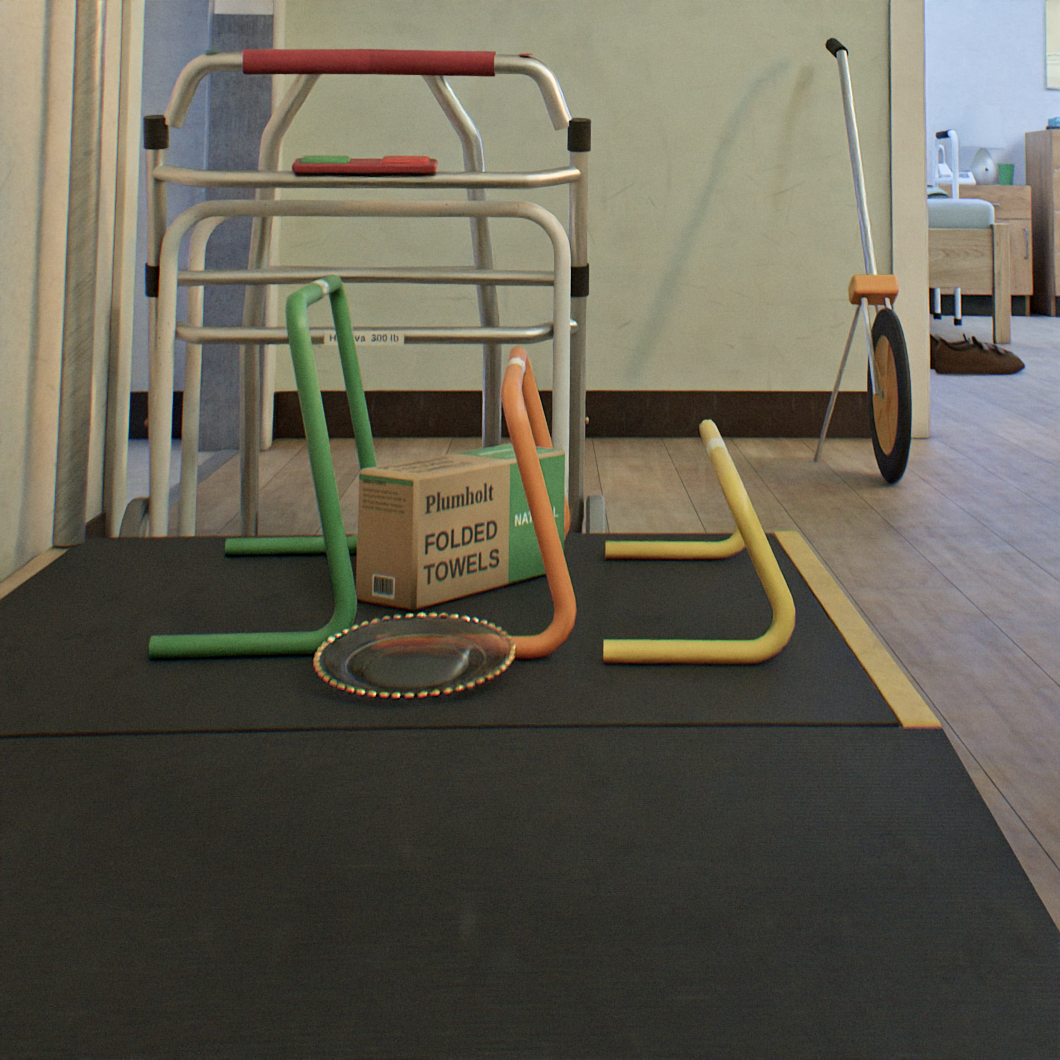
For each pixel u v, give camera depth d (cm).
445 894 108.5
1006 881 111.2
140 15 253.7
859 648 158.5
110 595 179.2
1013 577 251.0
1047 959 102.1
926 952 102.5
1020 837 149.4
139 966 100.6
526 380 198.9
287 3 401.6
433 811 119.9
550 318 397.2
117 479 244.4
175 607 173.8
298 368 157.1
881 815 120.1
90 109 210.0
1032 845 147.7
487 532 180.1
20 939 103.7
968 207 678.4
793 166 402.8
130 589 181.9
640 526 286.7
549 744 131.2
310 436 156.6
